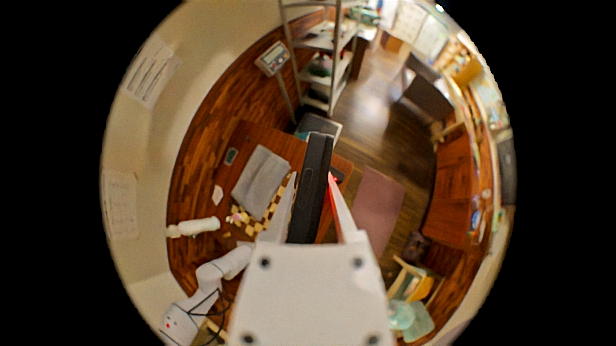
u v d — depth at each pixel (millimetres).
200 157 463
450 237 512
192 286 334
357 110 1305
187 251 457
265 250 53
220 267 292
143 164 142
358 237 70
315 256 51
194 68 199
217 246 816
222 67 322
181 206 401
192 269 449
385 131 1248
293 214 139
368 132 1265
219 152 588
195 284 368
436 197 913
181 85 192
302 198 142
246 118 684
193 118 328
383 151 1227
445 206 722
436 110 757
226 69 344
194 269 462
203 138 437
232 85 442
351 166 538
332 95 972
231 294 507
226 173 591
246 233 546
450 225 567
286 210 100
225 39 219
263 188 552
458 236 412
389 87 1312
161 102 142
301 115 1353
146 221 166
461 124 505
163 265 228
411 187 1149
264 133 593
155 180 221
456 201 569
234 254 408
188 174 413
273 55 458
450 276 380
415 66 736
